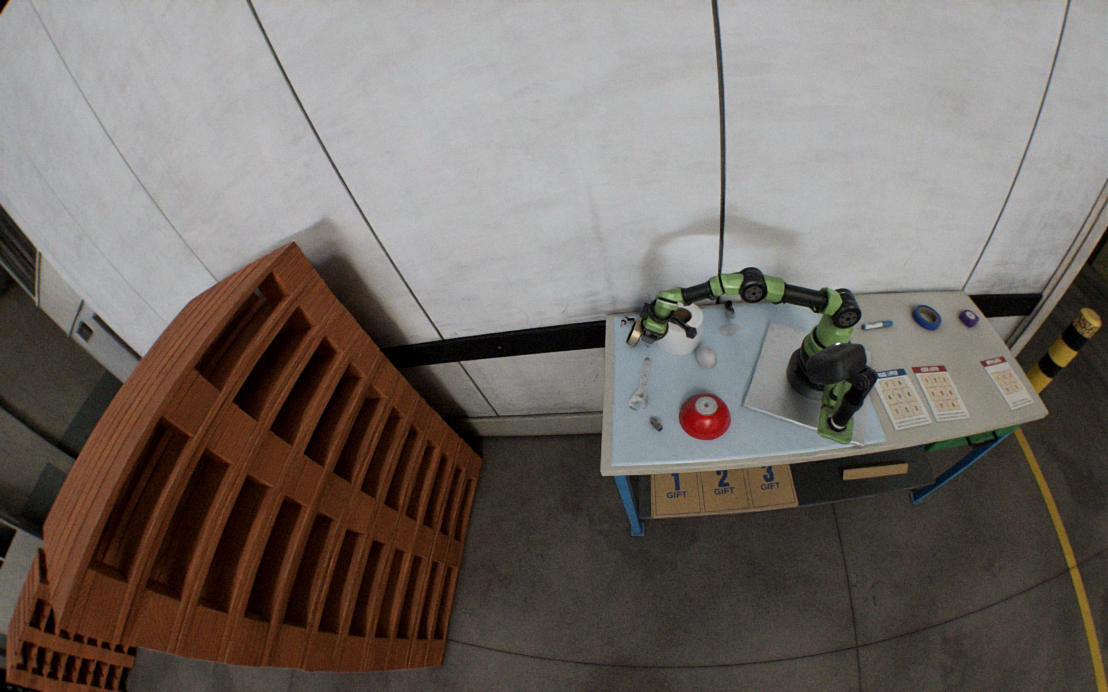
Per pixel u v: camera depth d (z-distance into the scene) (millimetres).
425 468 1588
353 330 1169
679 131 799
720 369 1044
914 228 859
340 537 987
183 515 648
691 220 1005
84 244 993
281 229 1080
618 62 677
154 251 1111
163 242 1074
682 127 790
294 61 618
